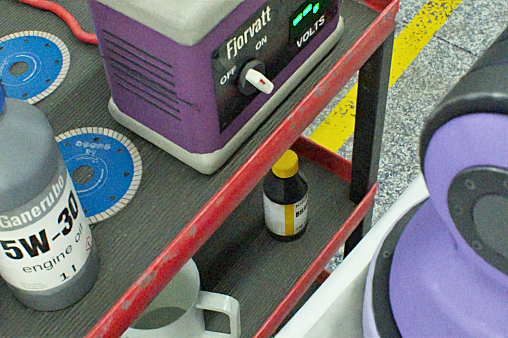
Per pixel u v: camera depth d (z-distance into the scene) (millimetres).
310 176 1161
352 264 580
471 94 344
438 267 428
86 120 802
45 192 564
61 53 858
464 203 369
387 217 605
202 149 724
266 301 1046
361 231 1173
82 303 679
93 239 687
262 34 694
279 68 754
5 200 543
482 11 2101
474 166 349
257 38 690
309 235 1102
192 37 606
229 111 712
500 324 407
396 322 497
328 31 809
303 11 737
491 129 335
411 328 471
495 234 367
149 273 654
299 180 1018
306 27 760
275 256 1085
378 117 977
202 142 716
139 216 730
